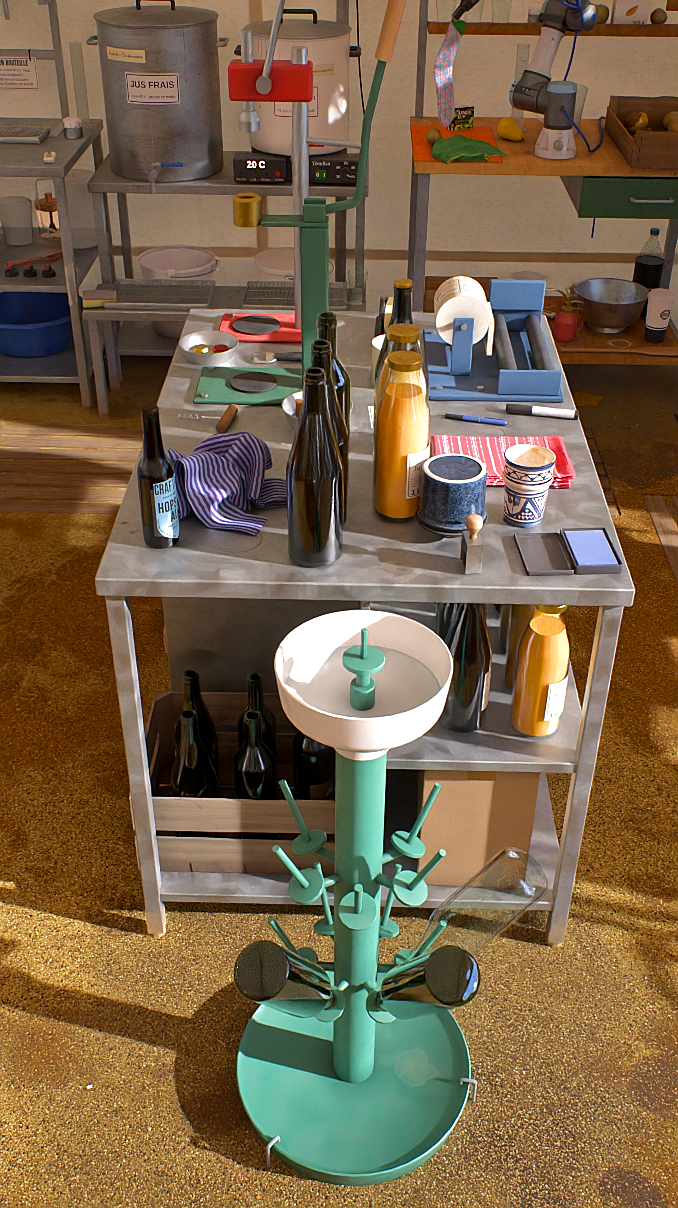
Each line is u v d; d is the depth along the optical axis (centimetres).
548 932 217.4
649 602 312.6
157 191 381.8
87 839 240.3
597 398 416.4
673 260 428.4
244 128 227.3
